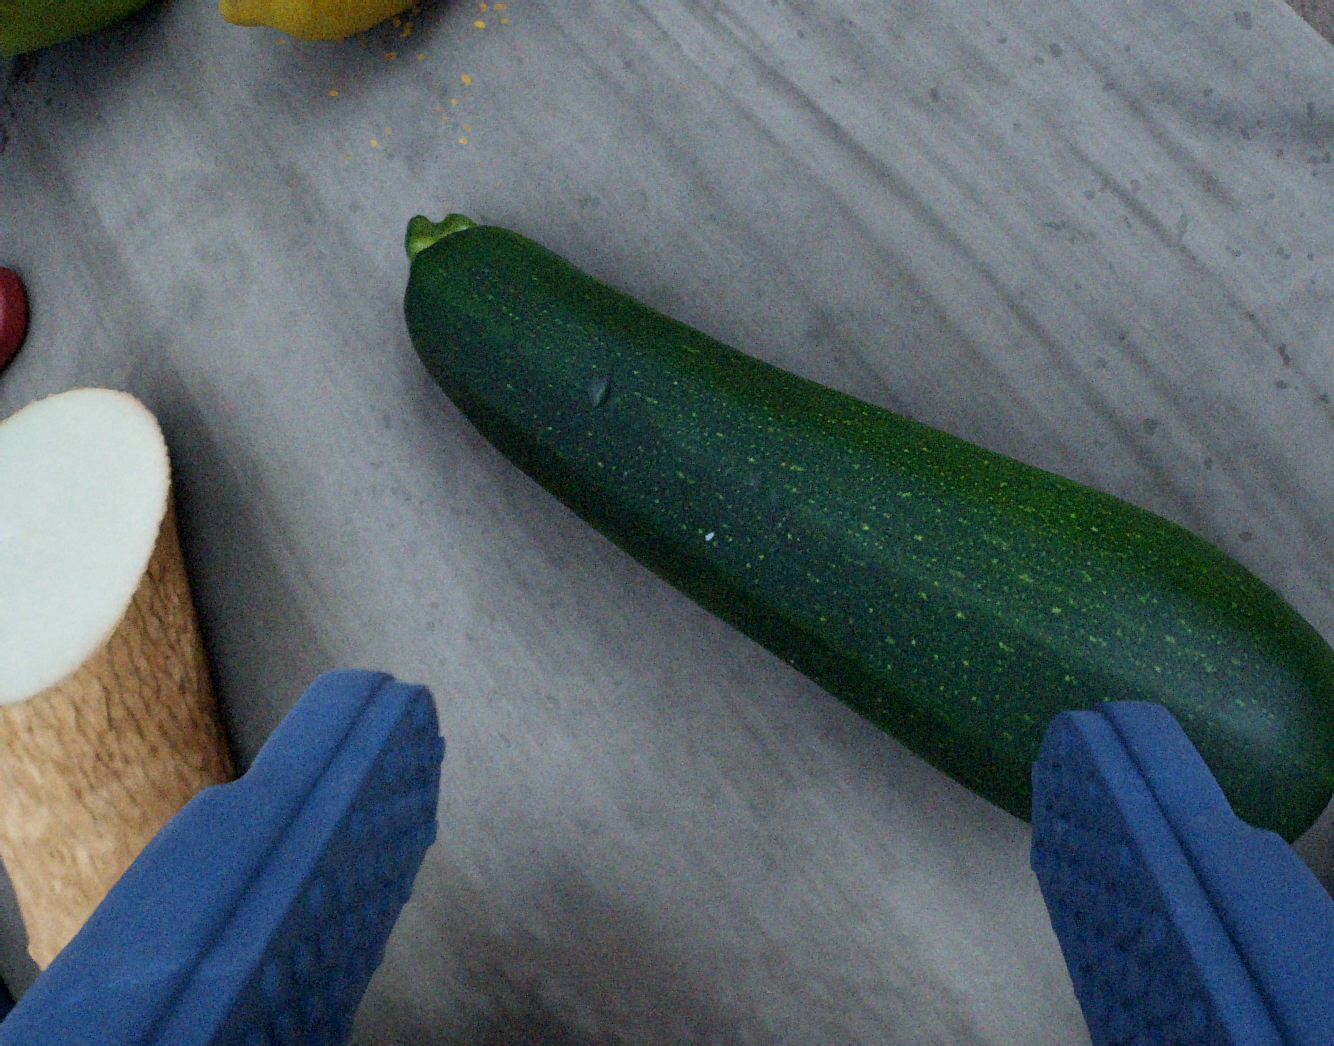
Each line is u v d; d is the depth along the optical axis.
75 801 0.202
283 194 0.266
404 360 0.244
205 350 0.275
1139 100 0.175
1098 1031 0.063
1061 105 0.181
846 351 0.197
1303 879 0.056
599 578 0.216
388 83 0.253
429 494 0.237
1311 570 0.154
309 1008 0.060
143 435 0.254
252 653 0.259
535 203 0.231
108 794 0.205
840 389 0.197
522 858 0.219
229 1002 0.051
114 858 0.204
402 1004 0.231
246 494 0.264
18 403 0.316
